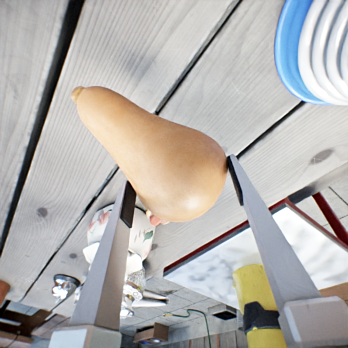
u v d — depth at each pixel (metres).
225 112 0.244
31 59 0.225
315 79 0.180
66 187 0.355
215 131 0.262
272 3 0.178
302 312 0.063
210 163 0.117
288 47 0.184
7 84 0.246
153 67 0.220
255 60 0.207
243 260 0.530
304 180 0.299
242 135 0.262
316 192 0.706
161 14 0.190
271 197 0.327
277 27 0.187
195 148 0.118
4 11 0.199
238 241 0.478
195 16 0.189
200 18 0.189
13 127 0.284
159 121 0.128
